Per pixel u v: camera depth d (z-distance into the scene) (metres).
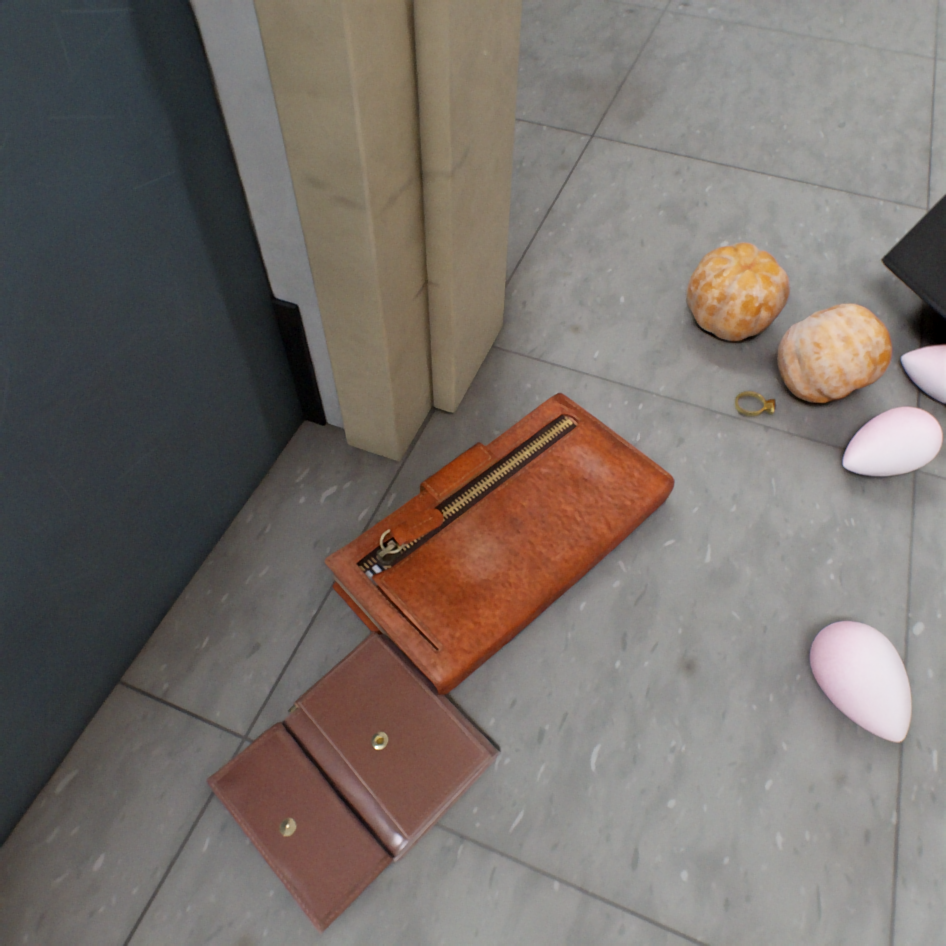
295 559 0.413
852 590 0.406
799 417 0.481
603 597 0.401
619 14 0.844
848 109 0.721
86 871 0.319
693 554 0.418
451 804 0.336
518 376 0.500
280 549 0.417
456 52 0.299
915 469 0.437
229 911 0.311
